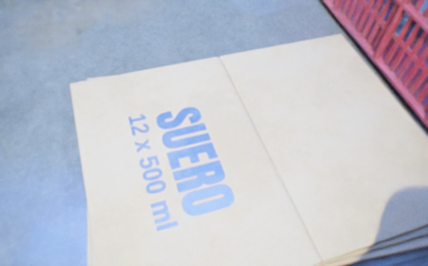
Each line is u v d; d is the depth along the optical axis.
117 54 0.491
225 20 0.552
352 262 0.328
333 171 0.362
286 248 0.312
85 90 0.405
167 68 0.435
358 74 0.450
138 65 0.481
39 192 0.363
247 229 0.320
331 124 0.398
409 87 0.465
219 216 0.325
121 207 0.324
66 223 0.346
